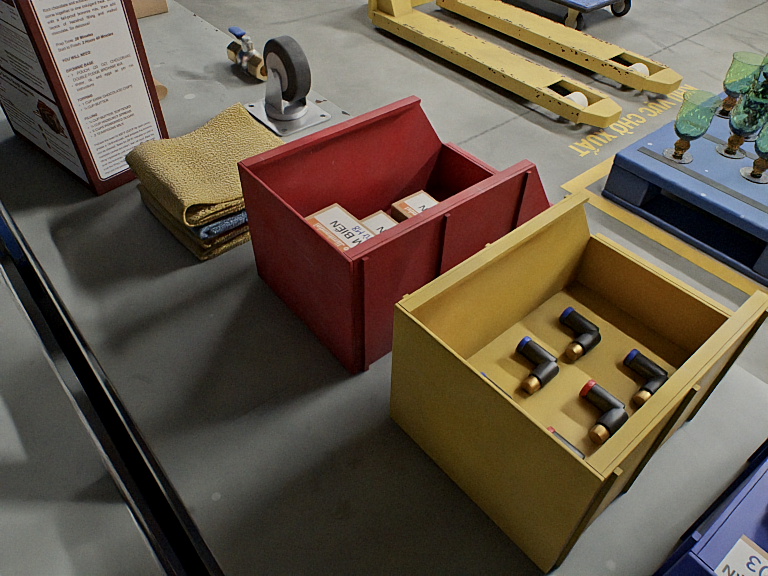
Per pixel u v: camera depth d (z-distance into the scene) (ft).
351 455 1.365
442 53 7.379
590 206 5.414
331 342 1.544
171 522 3.239
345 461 1.354
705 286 4.682
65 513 1.253
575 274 1.764
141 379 1.506
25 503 1.267
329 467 1.342
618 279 1.661
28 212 1.987
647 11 9.055
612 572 1.191
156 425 1.411
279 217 1.437
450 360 1.083
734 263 4.805
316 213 1.679
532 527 1.135
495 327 1.566
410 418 1.348
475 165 1.923
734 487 1.064
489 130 6.363
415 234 1.341
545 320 1.665
